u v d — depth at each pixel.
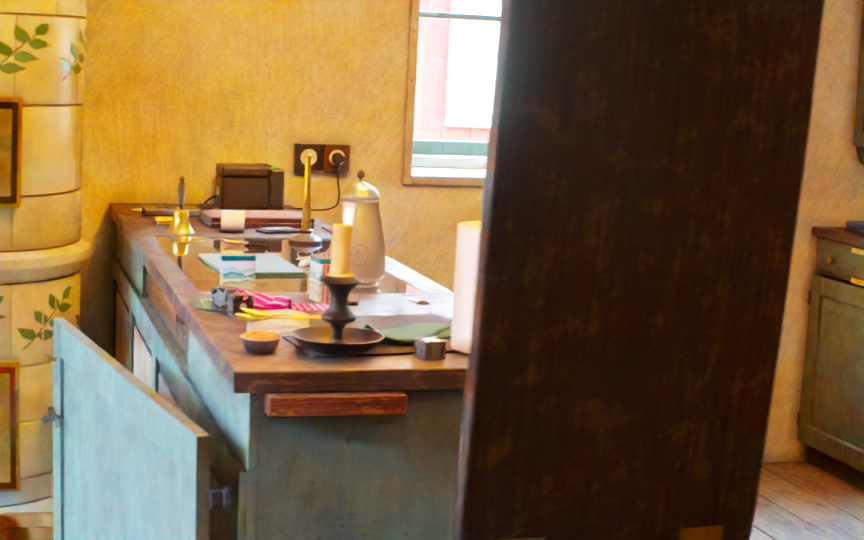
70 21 3.687
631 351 1.119
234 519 2.205
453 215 4.664
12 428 3.641
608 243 1.090
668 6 1.056
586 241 1.084
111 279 4.375
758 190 1.116
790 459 5.173
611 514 1.151
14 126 3.536
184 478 2.189
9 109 3.524
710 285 1.124
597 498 1.143
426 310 2.719
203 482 2.144
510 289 1.076
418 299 2.839
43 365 3.731
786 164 1.117
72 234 3.807
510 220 1.062
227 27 4.366
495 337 1.082
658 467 1.152
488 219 1.061
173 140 4.369
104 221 4.343
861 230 4.902
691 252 1.112
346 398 2.155
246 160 4.443
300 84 4.457
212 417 2.471
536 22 1.030
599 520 1.149
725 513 1.183
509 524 1.126
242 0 4.367
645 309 1.113
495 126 1.048
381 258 2.967
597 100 1.058
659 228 1.099
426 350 2.268
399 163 4.586
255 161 4.452
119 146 4.324
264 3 4.388
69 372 2.899
